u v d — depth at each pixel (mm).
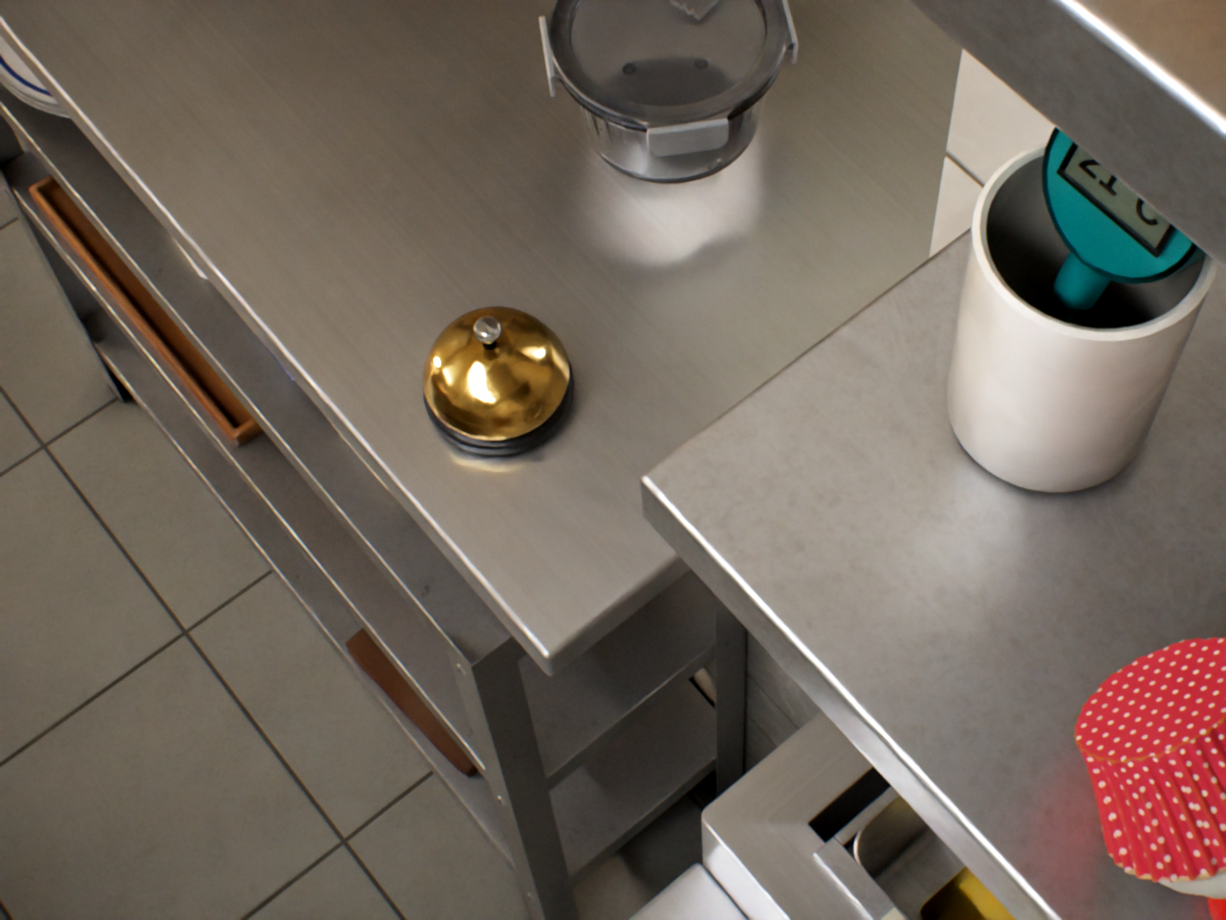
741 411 652
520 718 1426
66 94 1224
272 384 1437
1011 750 589
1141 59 293
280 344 1126
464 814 1982
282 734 2029
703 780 1998
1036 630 609
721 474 639
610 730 1594
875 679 602
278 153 1198
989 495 634
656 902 1036
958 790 583
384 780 2002
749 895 996
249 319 1147
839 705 607
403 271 1151
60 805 1991
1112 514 630
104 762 2015
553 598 1041
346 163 1193
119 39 1247
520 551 1055
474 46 1241
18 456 2204
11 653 2079
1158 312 617
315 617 1946
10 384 2253
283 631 2089
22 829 1979
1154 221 548
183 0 1263
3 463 2199
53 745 2025
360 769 2008
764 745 1840
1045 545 625
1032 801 581
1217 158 291
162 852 1965
